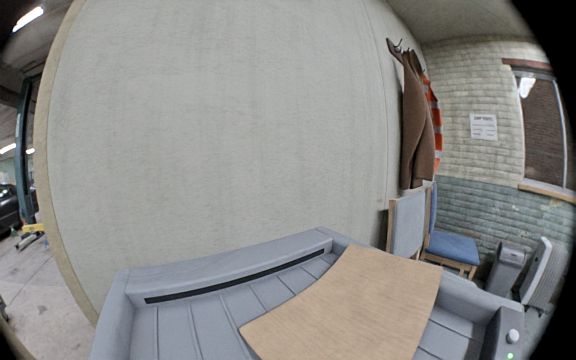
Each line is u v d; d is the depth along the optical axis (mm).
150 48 228
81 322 575
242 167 378
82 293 209
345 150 533
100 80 192
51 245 168
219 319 157
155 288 160
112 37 173
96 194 233
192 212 339
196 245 352
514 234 514
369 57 556
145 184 284
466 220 1024
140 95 247
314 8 389
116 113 230
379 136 634
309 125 448
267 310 171
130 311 132
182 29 248
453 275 574
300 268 254
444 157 1200
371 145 608
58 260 177
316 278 225
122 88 224
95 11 112
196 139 320
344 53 479
